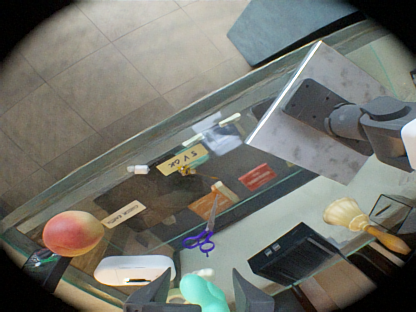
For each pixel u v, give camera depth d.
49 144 1.128
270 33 0.791
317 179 0.776
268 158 0.732
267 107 0.473
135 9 0.984
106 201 0.480
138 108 1.154
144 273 0.319
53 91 1.046
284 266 0.355
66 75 1.034
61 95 1.061
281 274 0.362
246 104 0.305
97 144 1.175
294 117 0.293
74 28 0.961
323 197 0.671
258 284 0.492
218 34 1.095
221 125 0.460
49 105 1.065
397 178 0.562
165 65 1.105
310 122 0.293
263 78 0.297
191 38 1.080
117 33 1.011
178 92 1.161
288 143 0.309
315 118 0.293
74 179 0.297
